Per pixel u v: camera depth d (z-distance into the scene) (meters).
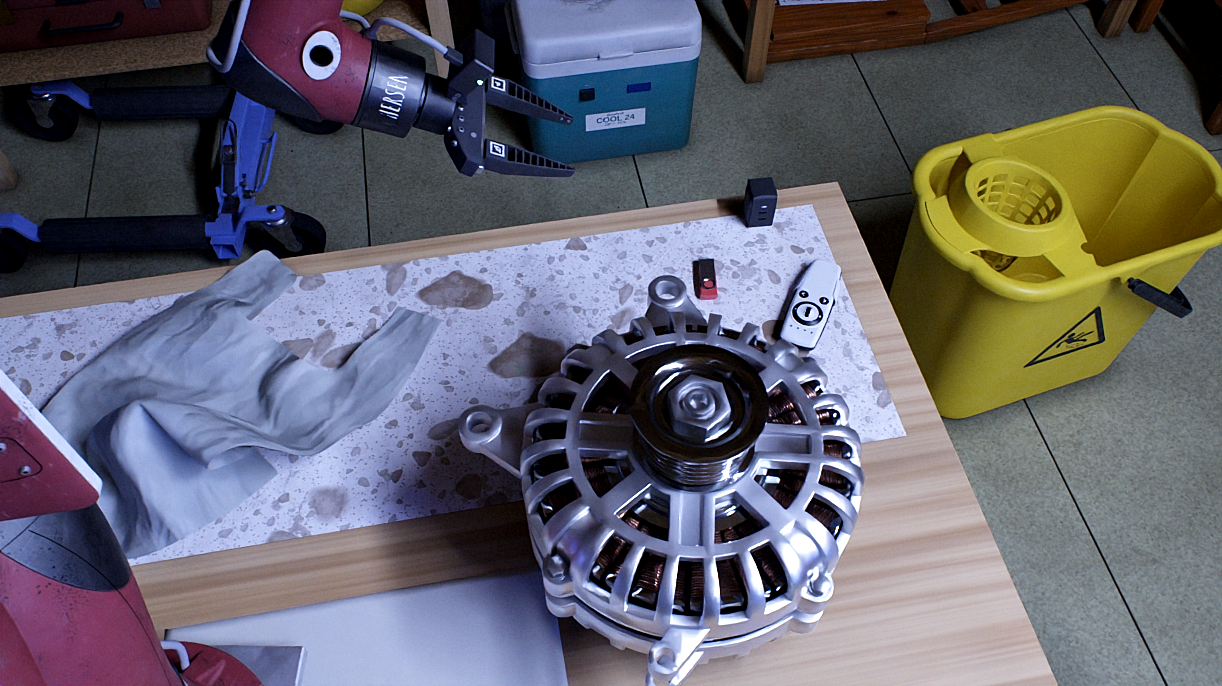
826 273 1.075
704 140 2.276
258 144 2.142
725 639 0.764
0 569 0.539
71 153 2.254
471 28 2.507
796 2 2.424
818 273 1.075
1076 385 1.896
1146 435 1.833
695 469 0.714
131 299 1.078
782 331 1.033
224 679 0.821
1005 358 1.664
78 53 2.024
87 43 2.042
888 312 1.068
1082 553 1.701
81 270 2.059
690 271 1.099
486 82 1.004
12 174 2.184
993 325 1.583
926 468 0.960
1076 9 2.549
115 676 0.601
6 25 1.974
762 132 2.291
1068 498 1.760
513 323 1.059
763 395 0.716
